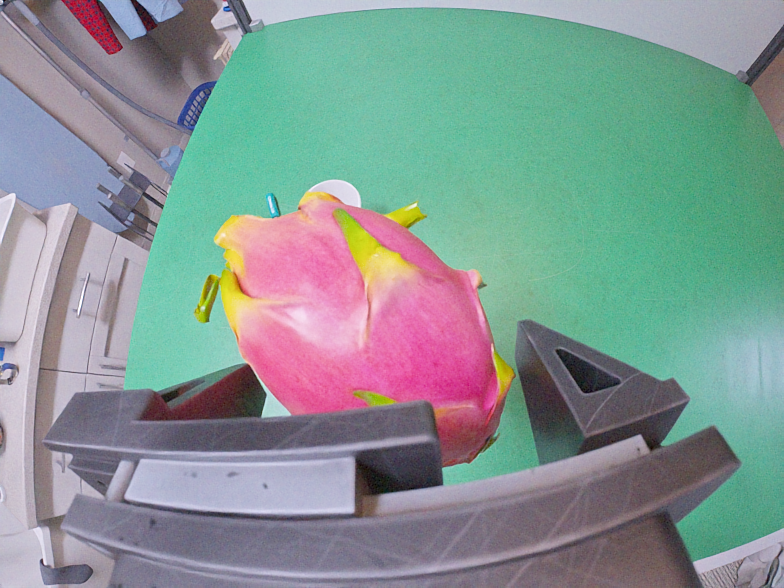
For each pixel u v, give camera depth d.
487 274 0.463
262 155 0.566
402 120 0.548
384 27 0.633
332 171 0.536
